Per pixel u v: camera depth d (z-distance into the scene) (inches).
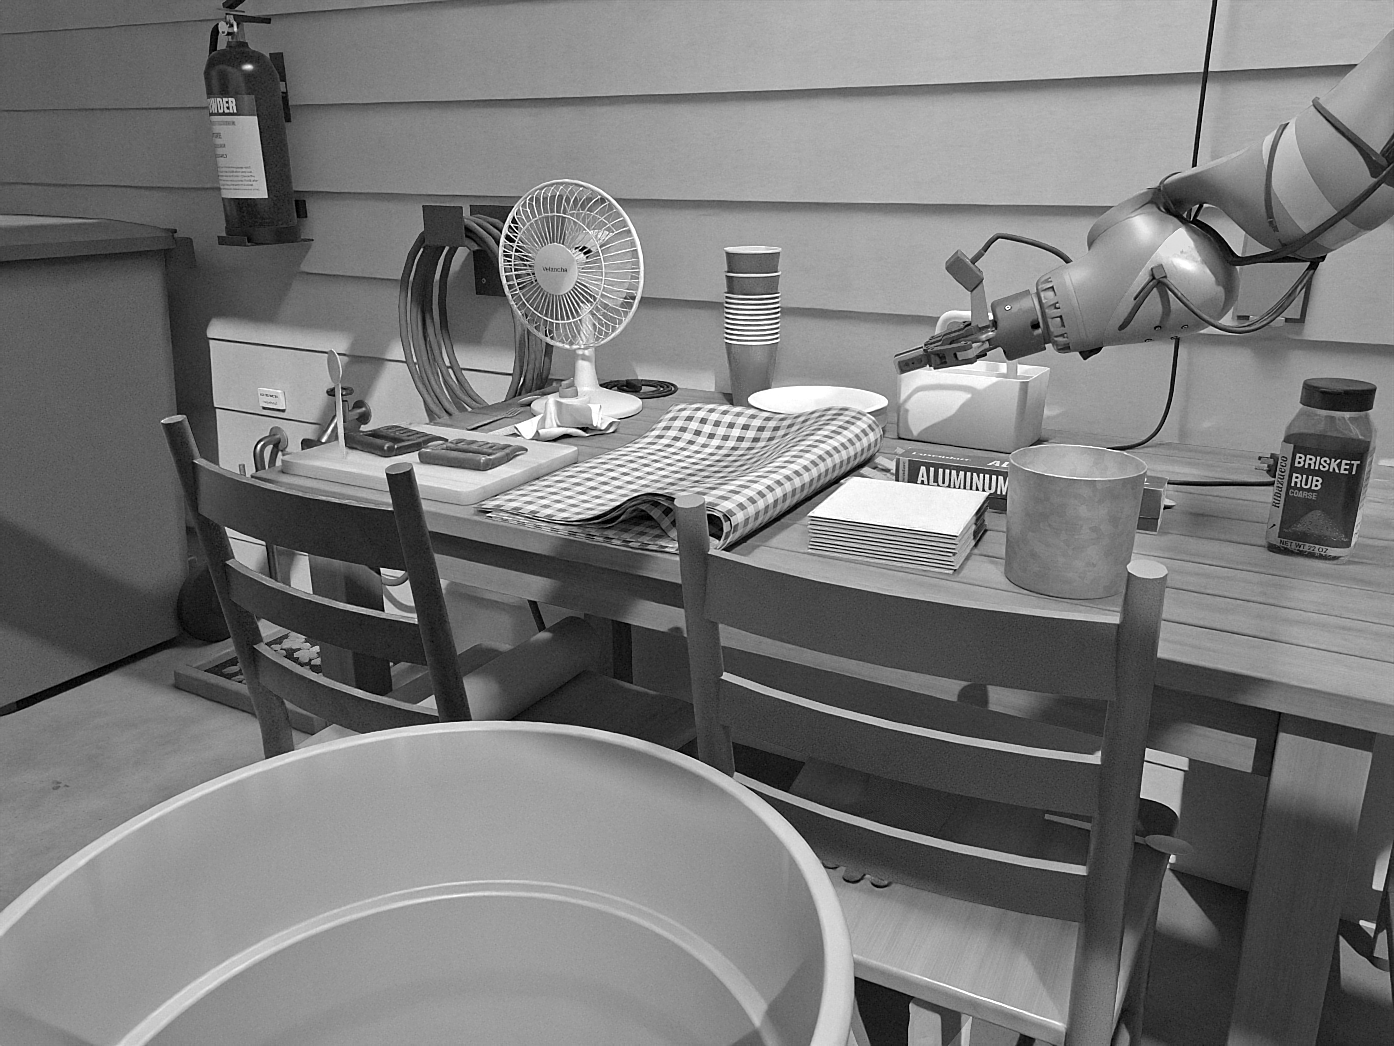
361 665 63.31
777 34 72.18
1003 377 64.40
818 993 27.31
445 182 89.10
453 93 86.25
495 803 37.79
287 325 103.16
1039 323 50.56
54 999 29.55
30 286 89.37
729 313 72.44
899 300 72.79
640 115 78.93
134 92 104.63
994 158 67.47
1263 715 39.30
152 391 100.27
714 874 34.59
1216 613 41.52
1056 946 41.29
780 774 85.90
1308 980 40.19
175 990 33.69
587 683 61.64
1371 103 40.71
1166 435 66.80
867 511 47.77
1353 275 60.03
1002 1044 60.22
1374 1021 62.05
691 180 78.04
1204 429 65.69
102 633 100.96
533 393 80.36
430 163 89.43
